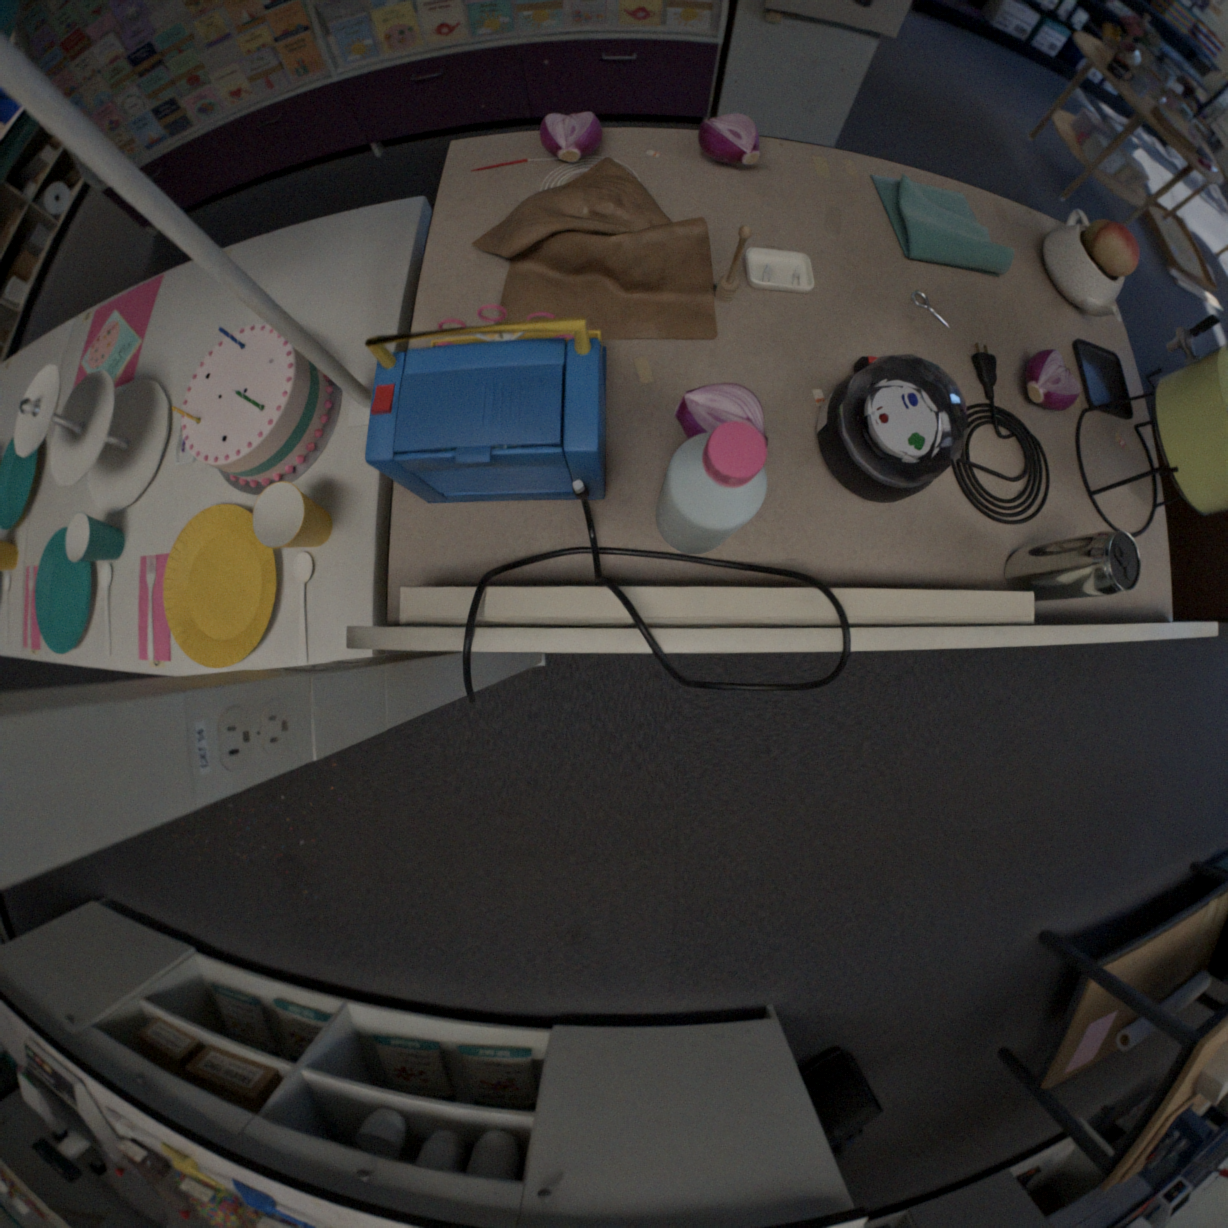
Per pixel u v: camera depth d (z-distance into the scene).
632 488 0.480
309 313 0.655
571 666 1.373
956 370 0.483
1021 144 1.443
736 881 1.350
